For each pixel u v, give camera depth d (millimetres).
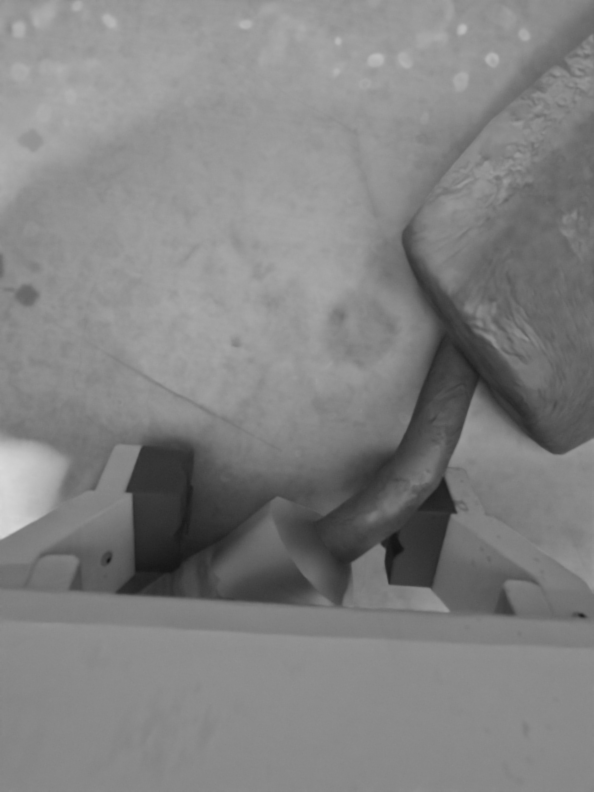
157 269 130
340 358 133
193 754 59
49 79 126
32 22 124
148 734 60
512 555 101
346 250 130
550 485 136
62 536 94
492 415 134
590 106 92
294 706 64
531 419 104
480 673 70
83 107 126
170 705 63
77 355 133
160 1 124
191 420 134
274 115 126
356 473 136
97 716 61
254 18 124
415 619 77
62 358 133
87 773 56
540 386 101
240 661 68
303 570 102
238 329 132
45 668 65
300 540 105
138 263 130
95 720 61
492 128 95
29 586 85
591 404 110
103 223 129
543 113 93
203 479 136
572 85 92
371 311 131
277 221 129
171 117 126
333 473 136
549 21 124
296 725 62
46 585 85
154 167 128
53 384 133
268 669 68
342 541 106
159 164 128
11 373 133
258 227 129
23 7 124
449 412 110
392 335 132
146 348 132
